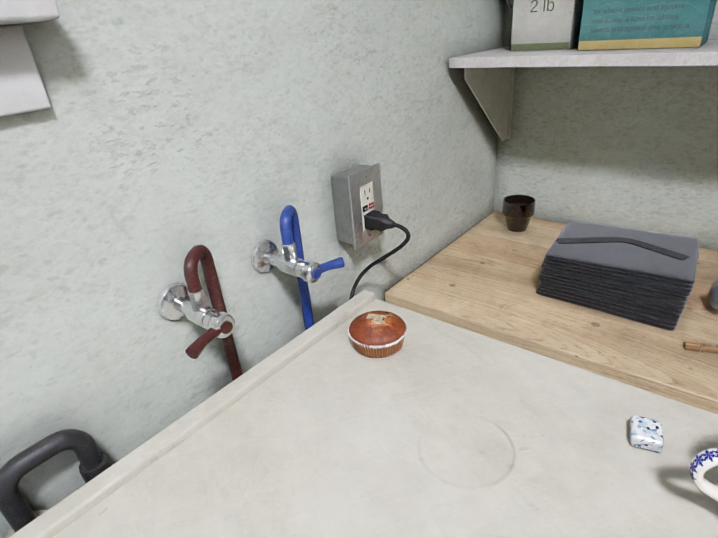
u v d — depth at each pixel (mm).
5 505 455
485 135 1162
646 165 1033
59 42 427
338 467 496
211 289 592
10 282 445
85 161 471
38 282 464
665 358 720
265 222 679
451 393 580
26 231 445
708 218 1000
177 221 569
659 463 466
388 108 834
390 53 801
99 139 476
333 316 734
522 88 1131
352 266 869
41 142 436
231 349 639
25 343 468
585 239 892
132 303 549
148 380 591
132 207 521
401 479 476
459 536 418
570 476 463
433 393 583
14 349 462
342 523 439
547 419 530
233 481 490
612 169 1080
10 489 454
